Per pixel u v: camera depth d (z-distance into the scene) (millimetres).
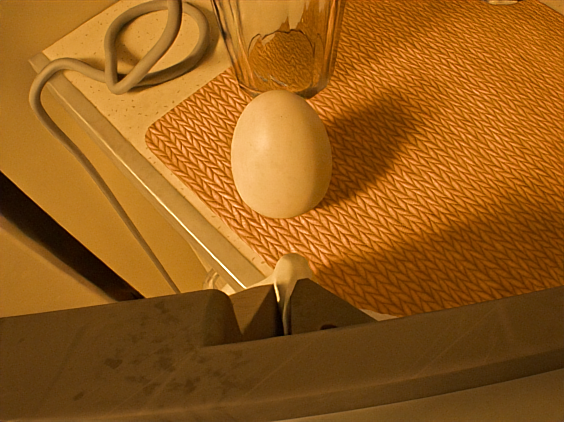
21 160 314
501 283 183
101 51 267
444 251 191
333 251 194
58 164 345
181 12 202
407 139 219
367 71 242
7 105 277
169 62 258
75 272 588
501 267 187
